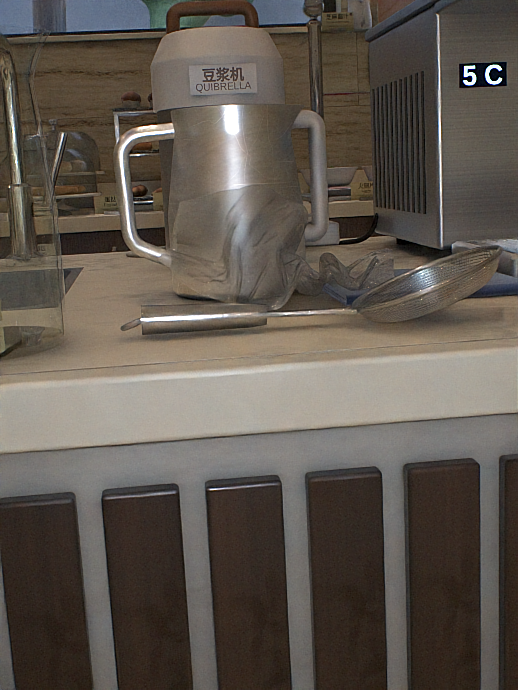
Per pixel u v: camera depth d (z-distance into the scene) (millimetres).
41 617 548
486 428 573
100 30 3220
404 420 546
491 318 645
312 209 1090
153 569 551
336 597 567
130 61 3164
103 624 568
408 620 582
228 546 553
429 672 584
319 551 560
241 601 561
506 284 743
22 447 522
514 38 954
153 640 559
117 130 2957
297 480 565
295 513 569
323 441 563
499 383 548
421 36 988
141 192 2738
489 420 572
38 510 536
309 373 533
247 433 537
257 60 994
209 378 527
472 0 862
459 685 588
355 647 575
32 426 521
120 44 3150
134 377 523
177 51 993
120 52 3155
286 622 567
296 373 533
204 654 579
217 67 980
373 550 564
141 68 3172
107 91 3173
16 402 517
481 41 951
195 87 981
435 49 950
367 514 560
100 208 2588
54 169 1201
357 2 2669
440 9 920
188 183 789
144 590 552
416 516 563
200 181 782
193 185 786
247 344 596
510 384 548
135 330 670
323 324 655
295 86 3241
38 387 518
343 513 558
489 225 987
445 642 581
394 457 570
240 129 773
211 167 777
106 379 522
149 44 3160
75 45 3134
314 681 584
